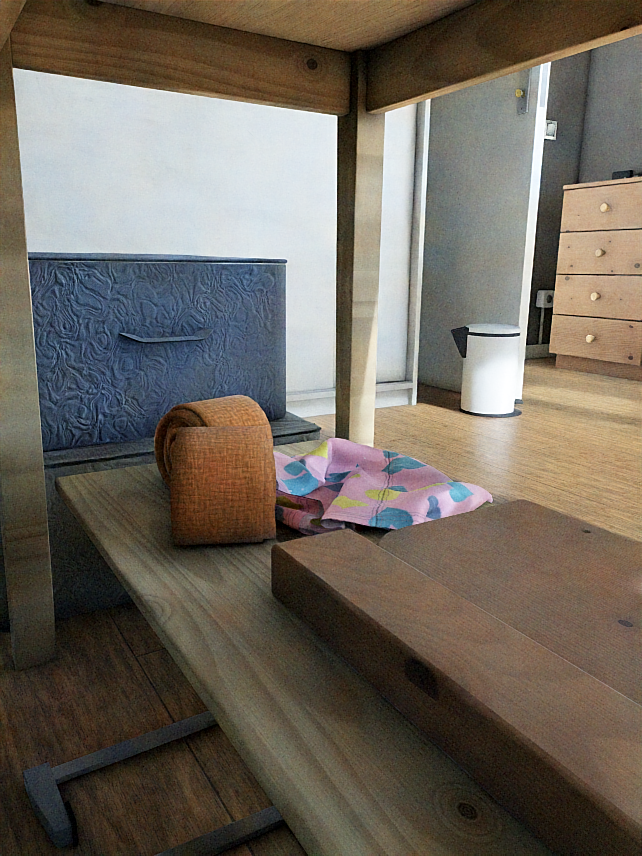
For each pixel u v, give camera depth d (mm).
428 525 586
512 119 2144
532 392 2530
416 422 2031
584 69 3232
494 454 1696
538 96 2053
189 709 719
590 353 2928
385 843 292
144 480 769
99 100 1596
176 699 735
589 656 393
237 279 974
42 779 598
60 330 851
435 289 2539
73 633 863
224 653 430
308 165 1908
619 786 269
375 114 860
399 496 687
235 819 579
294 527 622
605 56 3174
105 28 693
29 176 1553
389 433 1896
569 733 299
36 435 735
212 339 970
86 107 1585
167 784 616
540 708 315
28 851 548
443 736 341
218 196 1791
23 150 1536
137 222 1697
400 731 361
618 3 553
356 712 375
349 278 906
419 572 451
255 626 462
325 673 410
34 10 658
